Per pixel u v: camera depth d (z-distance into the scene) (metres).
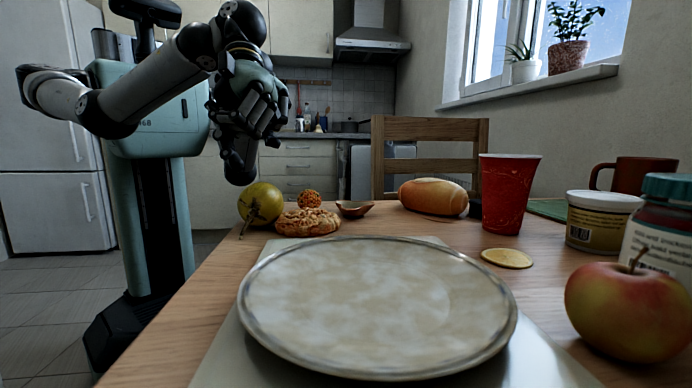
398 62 2.741
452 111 1.694
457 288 0.232
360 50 2.354
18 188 1.977
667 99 0.665
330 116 2.799
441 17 1.817
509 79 1.310
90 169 2.013
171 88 0.518
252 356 0.168
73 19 1.877
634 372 0.169
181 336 0.194
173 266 1.176
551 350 0.177
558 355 0.173
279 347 0.153
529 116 1.091
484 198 0.418
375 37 2.309
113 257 2.125
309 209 0.435
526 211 0.540
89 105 0.552
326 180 2.354
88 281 1.776
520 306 0.234
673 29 0.652
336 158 2.349
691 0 0.620
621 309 0.161
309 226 0.388
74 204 2.046
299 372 0.157
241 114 0.405
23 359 1.159
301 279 0.247
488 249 0.345
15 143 1.918
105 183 2.141
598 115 0.827
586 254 0.343
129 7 0.813
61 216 2.051
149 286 1.122
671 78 0.657
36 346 1.230
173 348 0.183
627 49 0.748
